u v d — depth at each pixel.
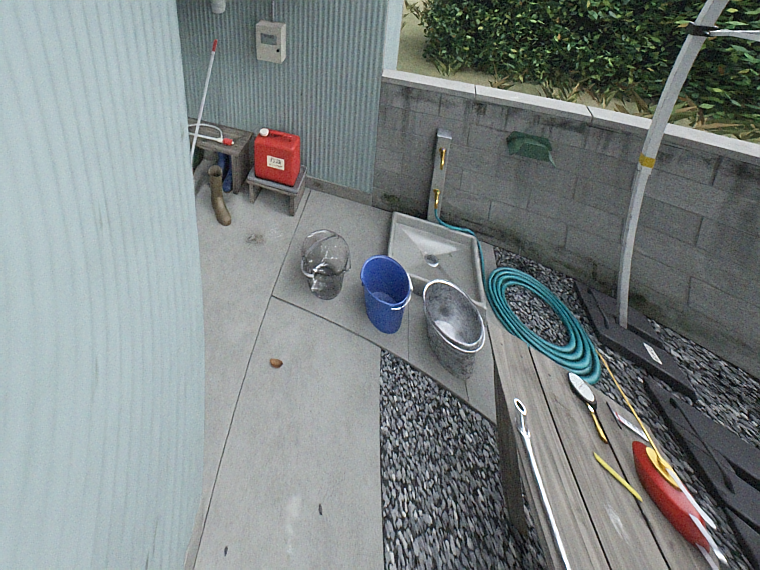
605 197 2.737
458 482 2.271
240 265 2.956
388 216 3.318
